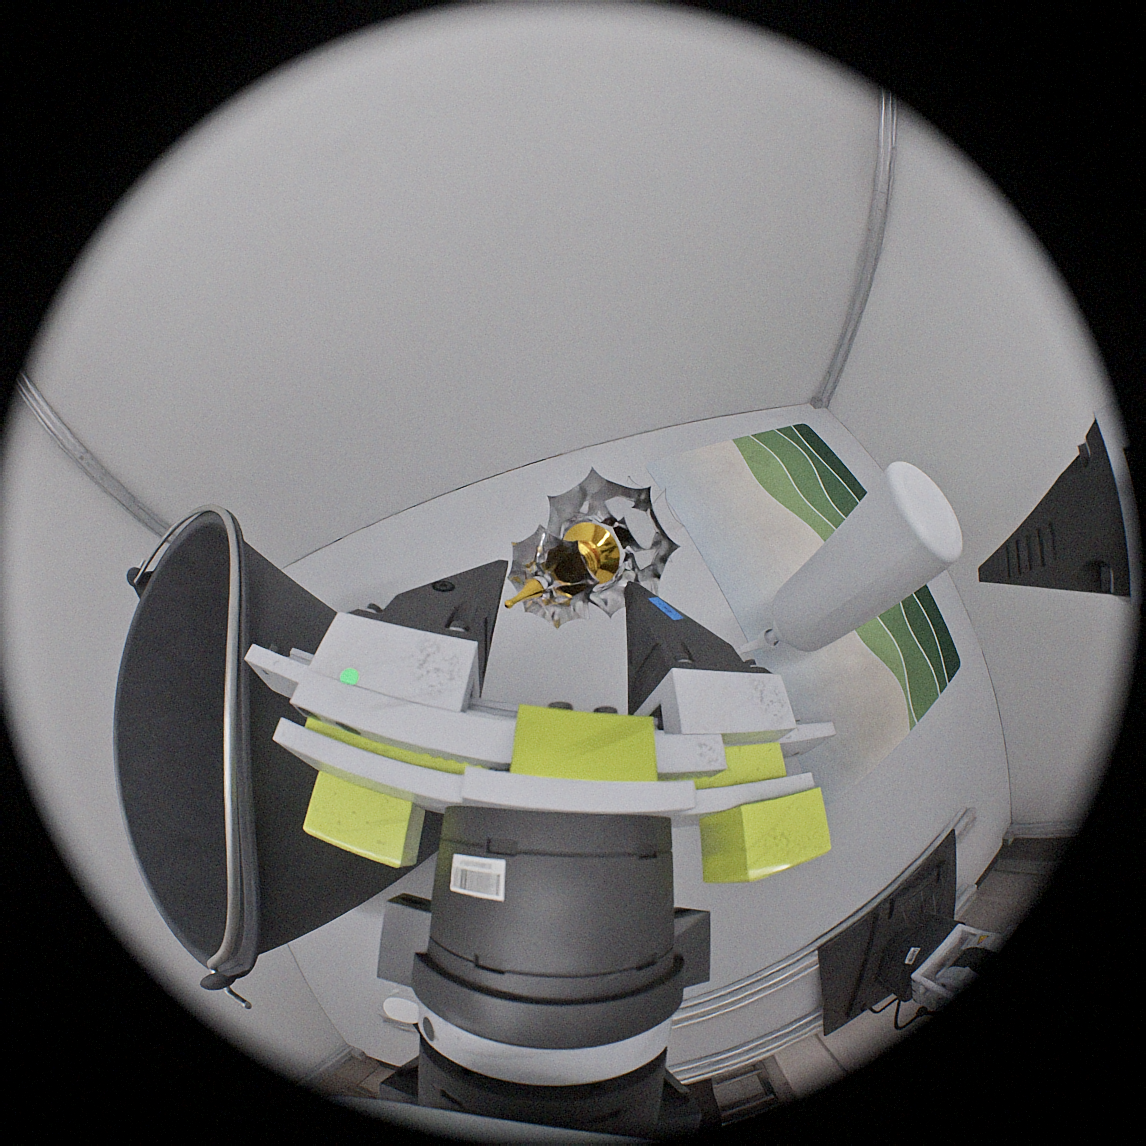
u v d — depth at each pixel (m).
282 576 0.150
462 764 0.068
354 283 0.184
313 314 0.190
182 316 0.097
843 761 0.228
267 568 0.134
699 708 0.080
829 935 0.119
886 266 0.171
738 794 0.062
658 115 0.082
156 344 0.093
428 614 0.094
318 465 0.337
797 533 0.356
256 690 0.083
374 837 0.058
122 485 0.160
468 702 0.081
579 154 0.127
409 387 0.305
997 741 0.140
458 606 0.102
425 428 0.359
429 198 0.140
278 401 0.244
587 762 0.056
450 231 0.175
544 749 0.057
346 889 0.089
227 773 0.052
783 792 0.062
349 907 0.094
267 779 0.070
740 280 0.262
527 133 0.101
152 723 0.111
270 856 0.055
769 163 0.110
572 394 0.380
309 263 0.145
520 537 0.407
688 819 0.067
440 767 0.066
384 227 0.149
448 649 0.081
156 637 0.134
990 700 0.176
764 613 0.320
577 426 0.427
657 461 0.433
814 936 0.129
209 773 0.152
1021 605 0.137
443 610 0.097
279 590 0.131
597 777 0.054
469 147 0.104
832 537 0.170
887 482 0.112
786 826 0.052
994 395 0.116
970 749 0.163
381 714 0.063
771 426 0.448
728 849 0.054
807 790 0.062
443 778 0.057
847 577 0.151
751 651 0.306
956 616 0.253
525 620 0.357
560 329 0.299
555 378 0.354
